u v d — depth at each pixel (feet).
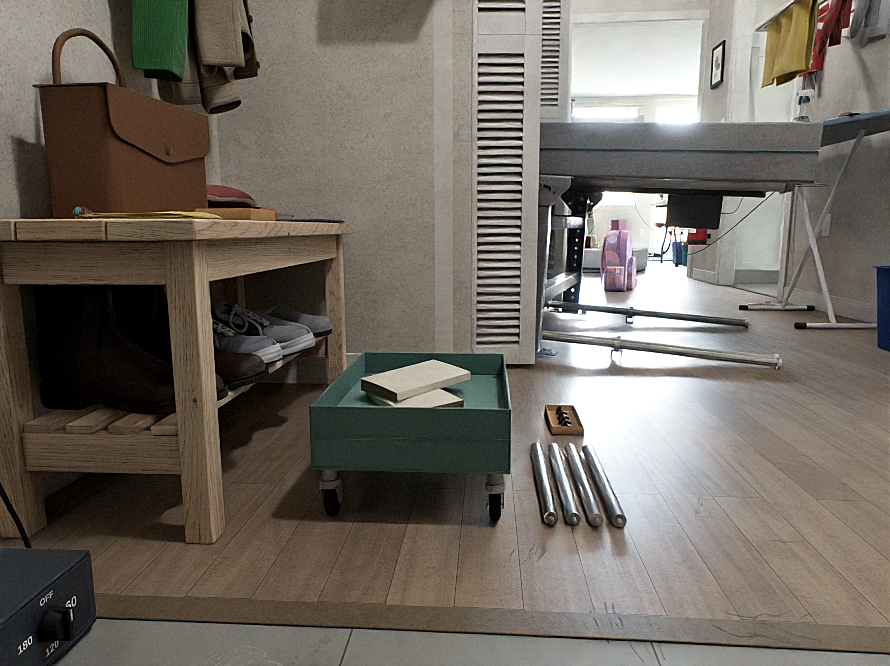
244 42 4.903
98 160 3.098
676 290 14.242
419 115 5.412
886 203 9.045
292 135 5.520
